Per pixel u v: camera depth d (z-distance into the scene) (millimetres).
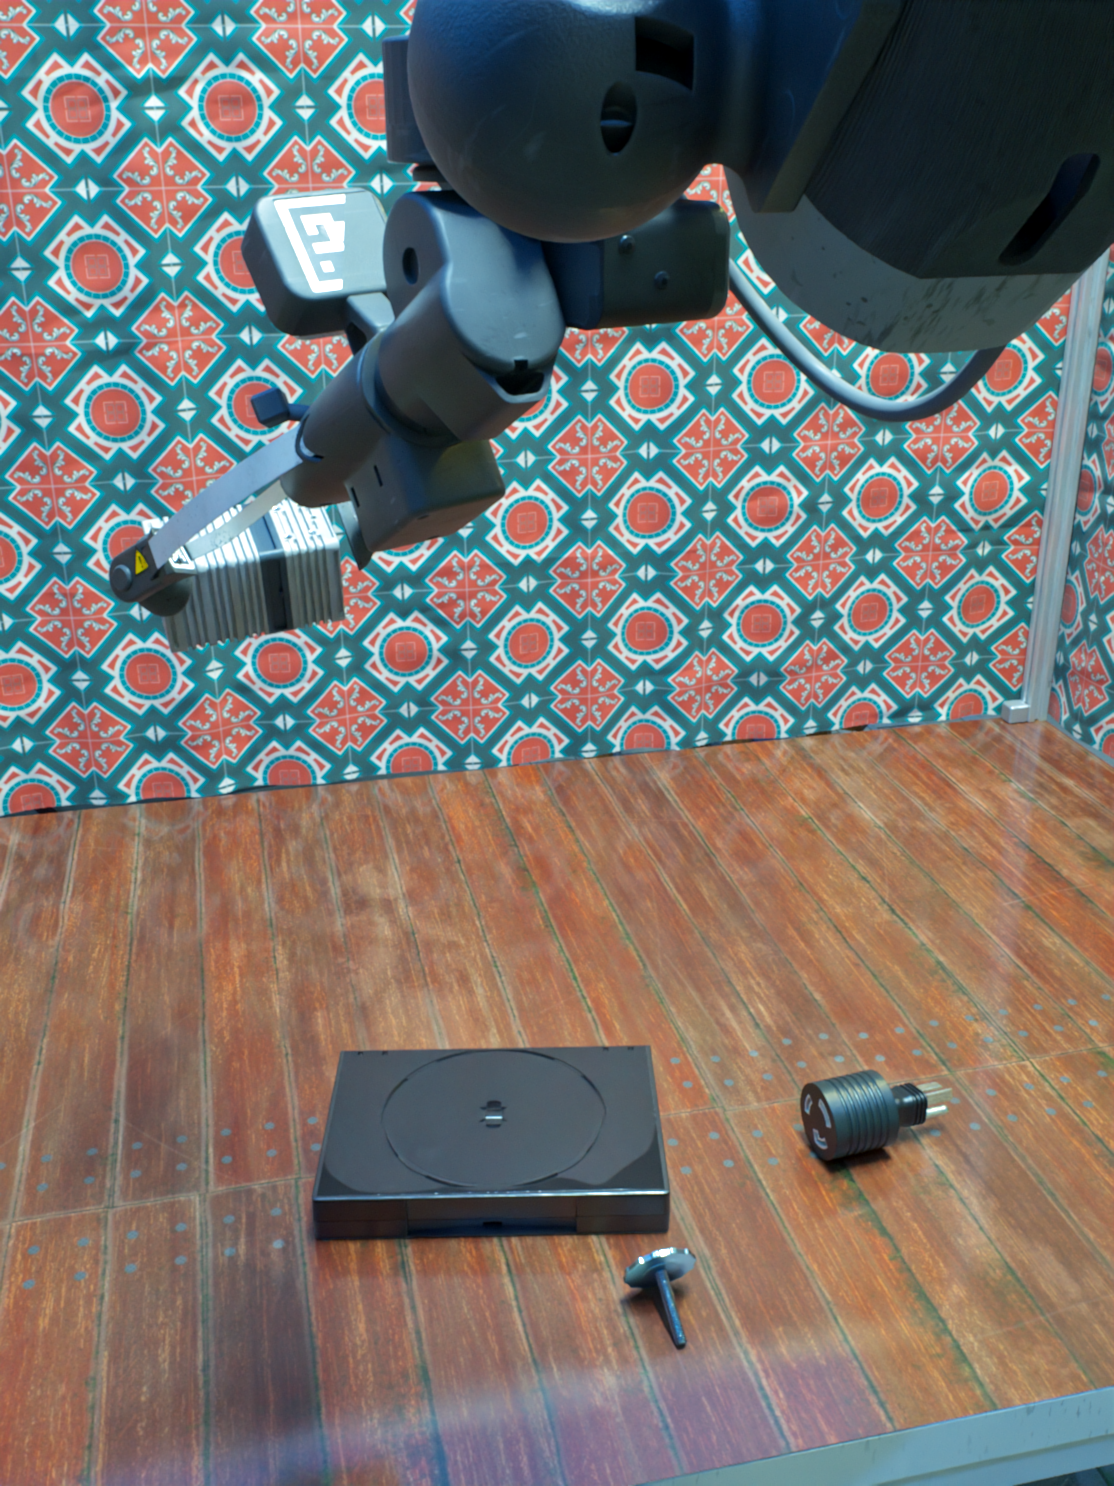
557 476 1249
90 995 989
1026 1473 703
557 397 1223
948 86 184
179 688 1241
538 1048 882
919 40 182
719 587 1322
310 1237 771
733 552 1314
